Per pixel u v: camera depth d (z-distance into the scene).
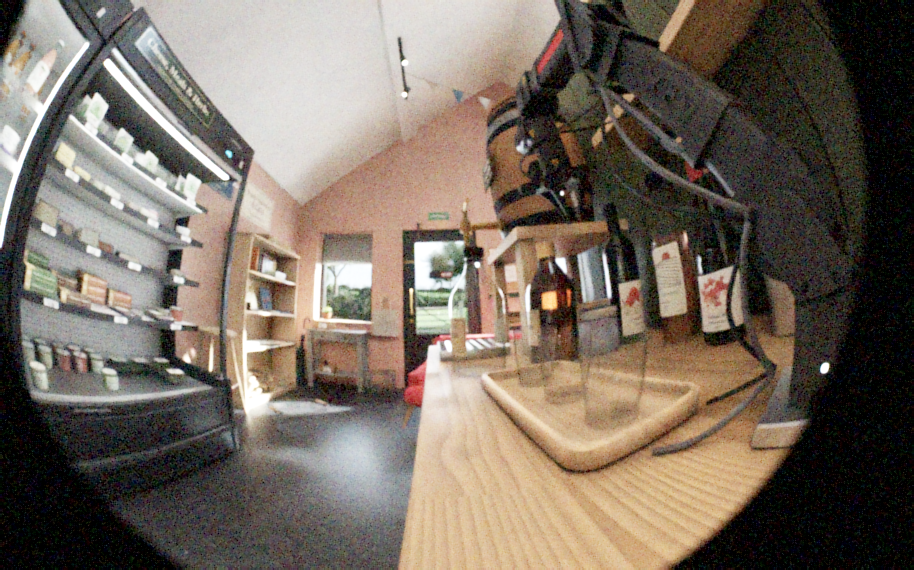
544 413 0.180
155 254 1.188
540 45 3.691
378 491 0.801
